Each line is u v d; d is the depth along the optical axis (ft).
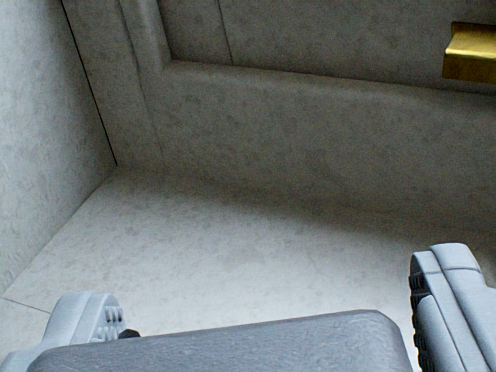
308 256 1.336
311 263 1.322
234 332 0.225
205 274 1.349
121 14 1.384
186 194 1.518
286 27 1.304
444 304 0.445
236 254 1.371
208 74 1.381
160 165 1.570
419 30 1.194
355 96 1.259
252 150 1.429
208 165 1.506
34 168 1.433
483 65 1.076
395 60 1.246
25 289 1.403
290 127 1.355
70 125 1.497
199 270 1.359
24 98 1.385
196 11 1.367
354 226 1.369
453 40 1.116
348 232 1.360
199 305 1.298
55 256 1.454
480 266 1.247
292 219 1.411
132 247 1.434
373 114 1.259
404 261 1.286
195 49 1.420
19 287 1.410
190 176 1.549
